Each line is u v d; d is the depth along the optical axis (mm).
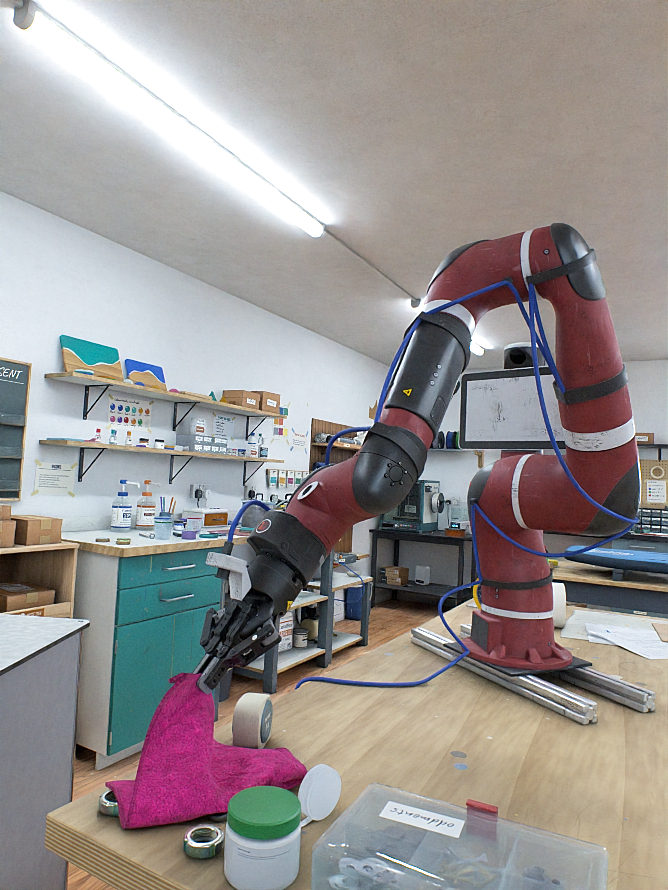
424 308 896
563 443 1104
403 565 6219
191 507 3637
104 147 2184
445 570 5993
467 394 1247
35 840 1137
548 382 1133
